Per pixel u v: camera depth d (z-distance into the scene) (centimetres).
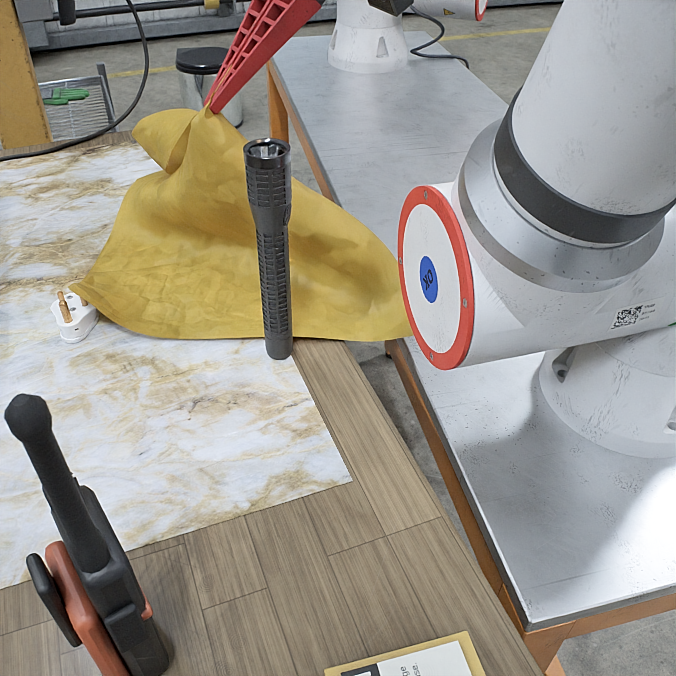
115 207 74.4
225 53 300.3
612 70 23.6
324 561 41.2
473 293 35.3
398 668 34.6
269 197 44.5
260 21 51.4
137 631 30.6
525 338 37.9
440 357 40.8
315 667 36.2
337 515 43.9
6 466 46.3
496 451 49.6
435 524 43.4
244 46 51.9
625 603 41.2
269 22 50.6
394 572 40.7
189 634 37.5
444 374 55.9
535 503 46.0
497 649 37.1
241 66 51.6
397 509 44.3
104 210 73.9
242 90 352.8
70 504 24.8
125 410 50.7
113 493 44.7
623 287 37.6
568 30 24.9
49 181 79.1
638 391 46.9
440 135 93.5
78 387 52.4
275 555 41.5
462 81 111.0
